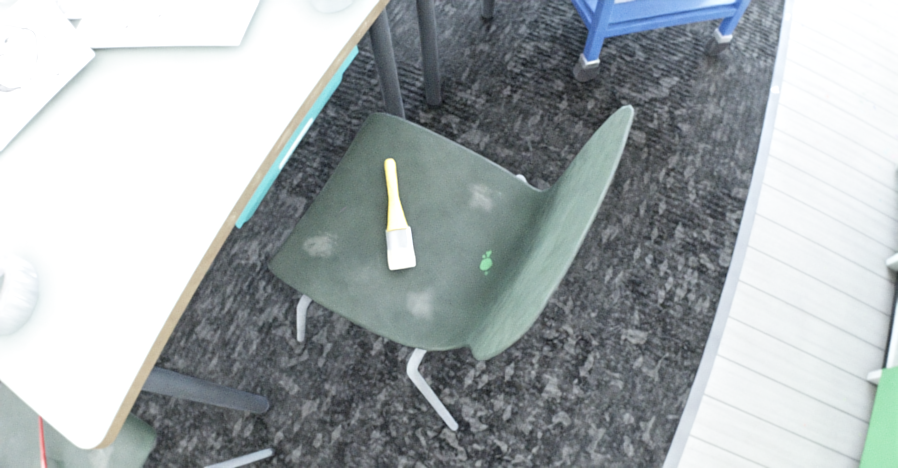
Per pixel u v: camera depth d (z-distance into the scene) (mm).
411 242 857
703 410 1124
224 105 656
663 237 1265
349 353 1186
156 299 569
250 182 620
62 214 609
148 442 757
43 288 575
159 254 587
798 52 1470
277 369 1175
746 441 1096
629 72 1434
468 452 1110
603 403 1138
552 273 517
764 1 1544
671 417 1122
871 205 1288
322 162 1351
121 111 661
